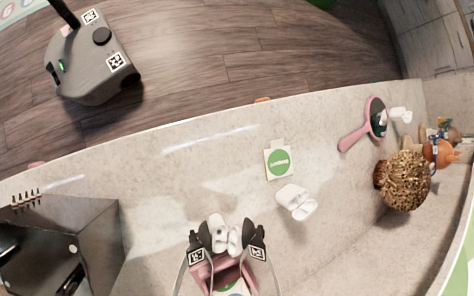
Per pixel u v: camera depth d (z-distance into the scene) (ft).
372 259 0.871
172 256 0.696
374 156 1.135
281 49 2.793
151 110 2.181
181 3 2.233
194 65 2.343
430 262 0.592
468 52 2.038
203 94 2.397
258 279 0.839
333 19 3.261
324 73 3.116
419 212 1.019
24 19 1.338
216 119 0.751
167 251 0.690
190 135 0.718
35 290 0.247
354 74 3.441
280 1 2.793
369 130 1.055
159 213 0.680
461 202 0.795
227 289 0.626
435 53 2.985
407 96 1.380
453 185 1.020
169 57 2.228
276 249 0.867
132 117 2.103
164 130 0.683
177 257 0.703
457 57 2.395
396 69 4.271
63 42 1.326
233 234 0.644
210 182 0.748
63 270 0.293
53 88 1.697
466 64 2.212
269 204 0.843
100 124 1.965
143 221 0.659
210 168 0.747
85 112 1.888
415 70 3.800
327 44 3.163
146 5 2.066
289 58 2.846
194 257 0.495
